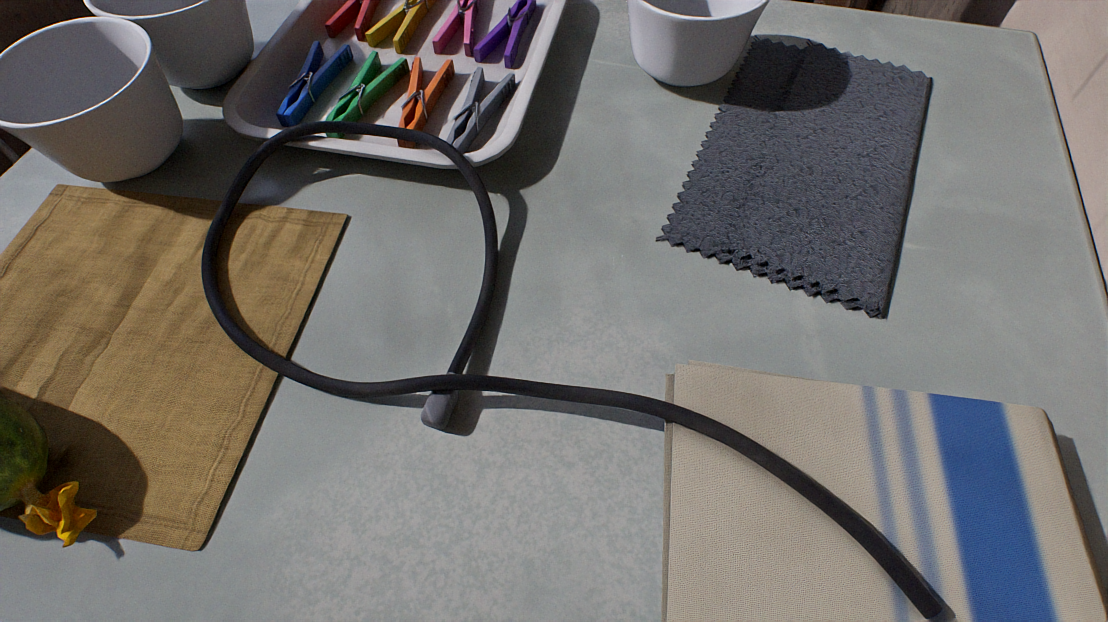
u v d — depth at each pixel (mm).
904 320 283
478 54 386
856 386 239
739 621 196
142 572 229
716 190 328
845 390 238
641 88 380
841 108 358
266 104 368
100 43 334
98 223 325
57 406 266
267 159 352
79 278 305
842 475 220
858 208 315
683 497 217
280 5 440
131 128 309
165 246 315
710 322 285
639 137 356
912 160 336
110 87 352
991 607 198
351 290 299
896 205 317
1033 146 345
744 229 308
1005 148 345
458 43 403
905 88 368
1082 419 255
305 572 228
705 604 198
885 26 411
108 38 332
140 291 299
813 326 283
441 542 233
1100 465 244
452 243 314
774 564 205
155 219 326
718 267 303
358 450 254
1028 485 218
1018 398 261
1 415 231
